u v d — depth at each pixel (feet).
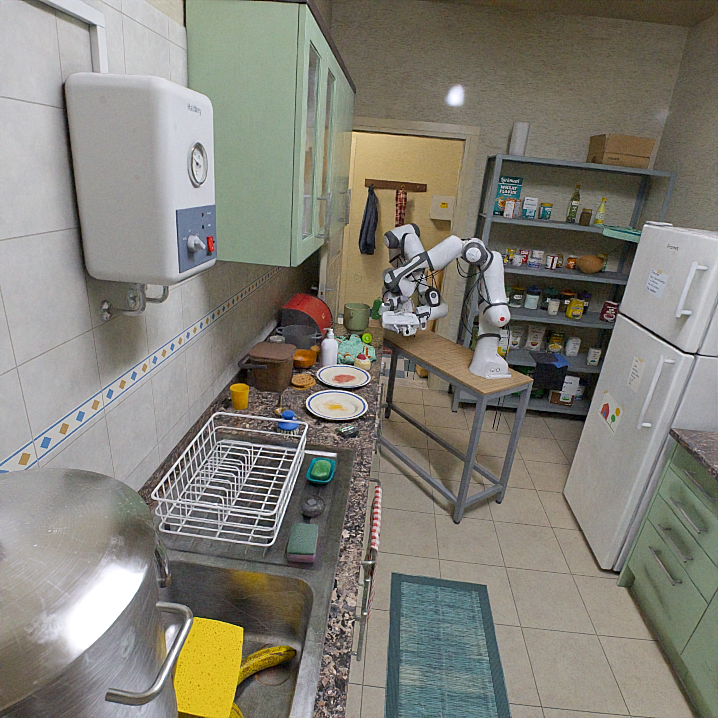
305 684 2.579
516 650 5.881
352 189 17.757
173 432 4.337
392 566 7.066
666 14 9.044
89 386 2.973
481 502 8.684
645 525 6.471
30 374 2.438
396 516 8.141
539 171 10.912
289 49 3.669
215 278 4.986
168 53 3.452
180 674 2.766
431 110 10.638
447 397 12.847
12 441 2.353
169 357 4.089
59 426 2.714
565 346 12.462
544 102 10.359
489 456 10.200
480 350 7.590
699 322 5.564
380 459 9.761
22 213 2.258
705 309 5.499
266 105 3.841
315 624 2.946
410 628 6.072
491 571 7.116
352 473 4.520
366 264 18.832
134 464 3.661
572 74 10.096
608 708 5.231
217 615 3.471
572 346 11.927
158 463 4.087
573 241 11.435
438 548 7.496
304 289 10.594
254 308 6.607
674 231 6.186
